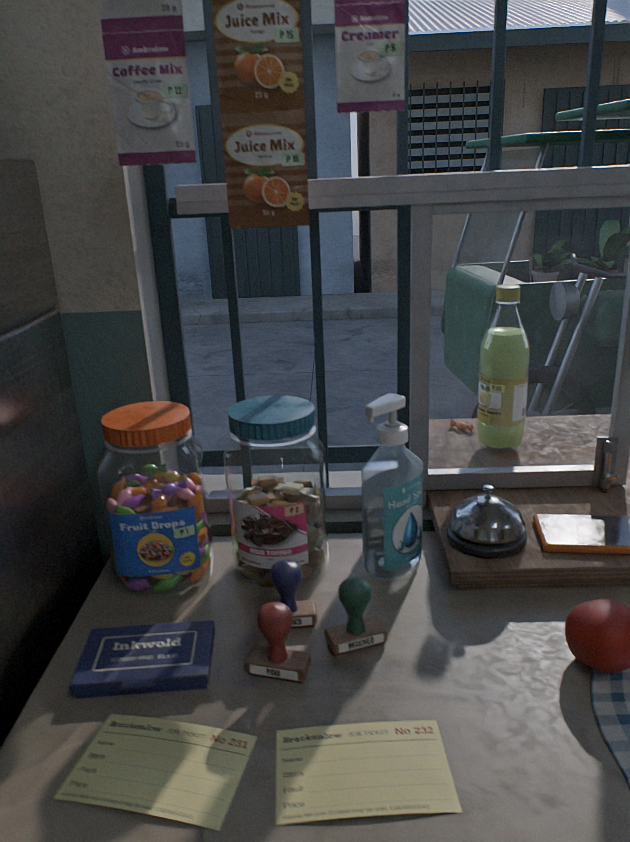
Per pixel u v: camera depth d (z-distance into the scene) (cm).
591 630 57.5
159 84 61.1
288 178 63.6
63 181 71.8
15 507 63.4
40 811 48.8
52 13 66.4
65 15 66.5
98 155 70.8
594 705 55.7
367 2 58.8
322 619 68.2
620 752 51.3
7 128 70.1
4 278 62.7
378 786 49.3
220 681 60.5
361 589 61.5
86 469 81.4
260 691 59.1
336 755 52.1
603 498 83.3
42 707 58.4
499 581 70.3
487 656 62.1
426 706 56.7
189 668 59.7
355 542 81.9
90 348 77.9
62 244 74.0
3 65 68.1
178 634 64.2
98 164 71.1
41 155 70.9
